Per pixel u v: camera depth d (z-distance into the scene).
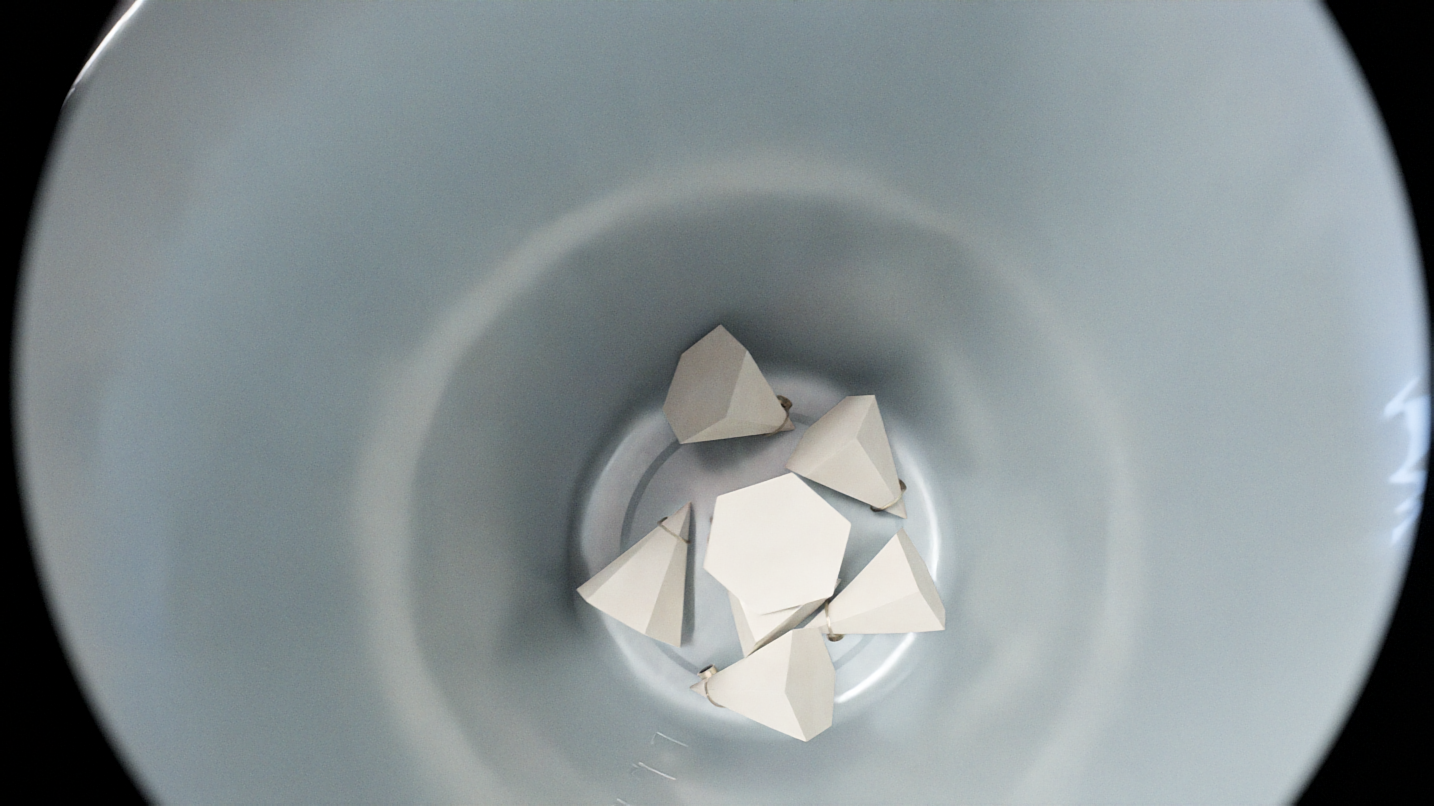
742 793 0.110
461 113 0.072
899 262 0.137
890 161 0.105
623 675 0.174
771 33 0.078
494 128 0.080
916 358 0.172
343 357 0.076
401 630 0.082
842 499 0.204
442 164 0.078
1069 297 0.092
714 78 0.091
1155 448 0.071
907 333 0.164
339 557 0.071
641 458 0.224
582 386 0.178
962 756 0.087
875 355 0.190
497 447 0.143
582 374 0.173
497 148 0.085
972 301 0.127
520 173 0.095
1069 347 0.099
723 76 0.090
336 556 0.070
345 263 0.069
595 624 0.187
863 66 0.082
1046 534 0.117
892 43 0.073
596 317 0.156
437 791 0.052
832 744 0.137
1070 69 0.052
